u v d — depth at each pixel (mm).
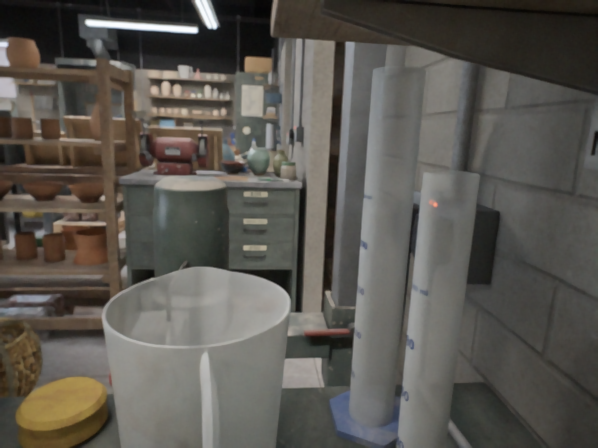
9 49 2020
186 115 6838
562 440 354
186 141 2207
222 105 7090
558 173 363
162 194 699
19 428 343
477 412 415
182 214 694
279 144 4855
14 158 2575
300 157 2501
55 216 4509
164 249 712
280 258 2208
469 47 270
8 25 6501
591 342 325
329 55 1993
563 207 357
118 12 6568
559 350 359
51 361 2044
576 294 341
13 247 2864
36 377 1755
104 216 2056
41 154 2636
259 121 5446
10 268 2128
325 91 2026
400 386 452
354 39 374
